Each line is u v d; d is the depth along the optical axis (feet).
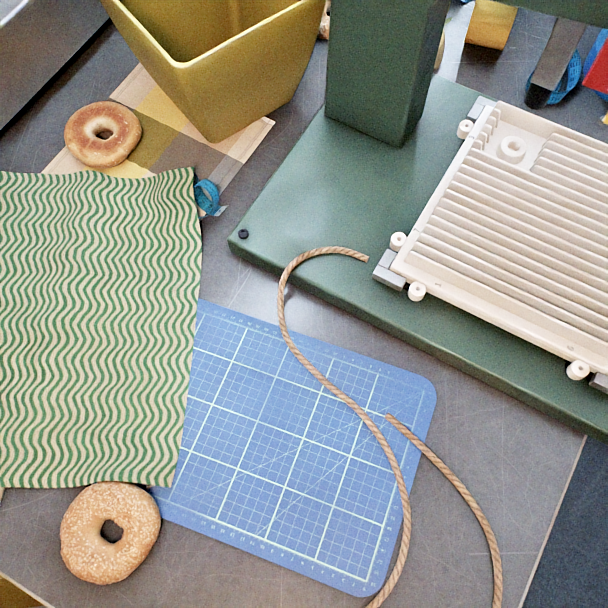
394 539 1.906
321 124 2.434
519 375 2.027
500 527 1.933
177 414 2.052
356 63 2.122
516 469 2.003
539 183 2.137
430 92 2.500
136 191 2.410
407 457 2.004
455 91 2.502
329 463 1.995
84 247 2.275
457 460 2.012
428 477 1.990
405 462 1.998
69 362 2.124
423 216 2.146
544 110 2.589
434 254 2.012
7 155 2.481
